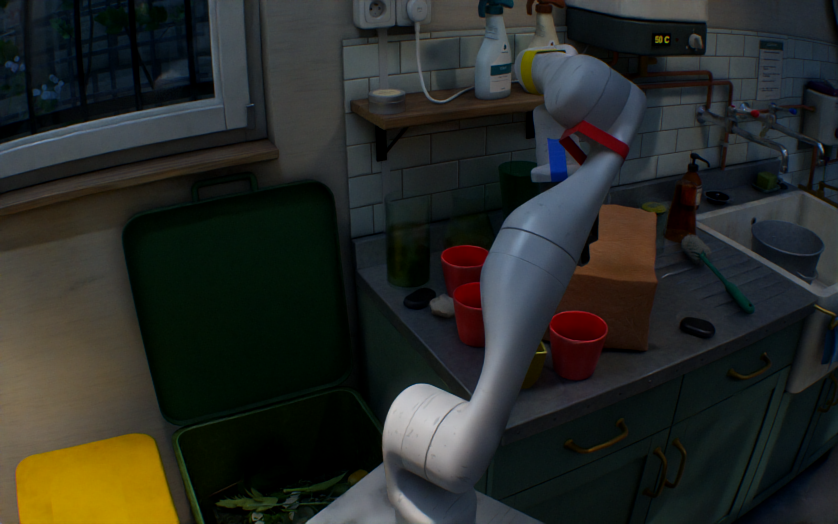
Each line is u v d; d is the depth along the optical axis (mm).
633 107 769
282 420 1671
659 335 1408
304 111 1496
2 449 1462
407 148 1633
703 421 1520
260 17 1420
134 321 1512
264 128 1533
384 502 1022
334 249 1631
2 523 1528
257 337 1607
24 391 1443
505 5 1457
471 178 1746
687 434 1509
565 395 1241
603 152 779
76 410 1526
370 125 1568
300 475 1756
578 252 747
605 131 781
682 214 1980
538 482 1316
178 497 1759
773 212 2111
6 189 1309
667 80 1904
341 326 1694
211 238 1496
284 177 1539
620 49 1539
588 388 1257
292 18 1396
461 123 1669
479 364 1332
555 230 729
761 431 1712
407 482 746
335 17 1436
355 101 1509
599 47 1605
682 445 1534
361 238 1670
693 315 1475
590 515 1476
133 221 1409
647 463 1477
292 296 1618
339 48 1470
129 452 1446
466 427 676
